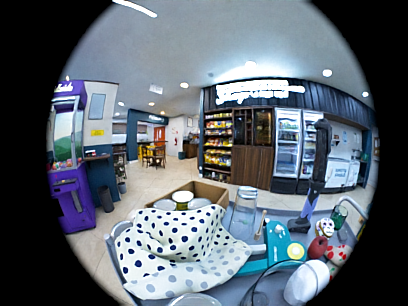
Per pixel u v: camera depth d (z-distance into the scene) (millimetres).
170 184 2457
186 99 3771
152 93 2794
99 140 909
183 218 199
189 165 4555
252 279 91
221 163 2775
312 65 783
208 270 110
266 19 438
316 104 1280
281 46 819
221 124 2699
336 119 1070
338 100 773
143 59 1162
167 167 4008
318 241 72
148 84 2168
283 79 1685
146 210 193
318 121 152
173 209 233
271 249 140
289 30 427
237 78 2217
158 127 7128
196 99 3827
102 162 978
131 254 67
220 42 1089
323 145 146
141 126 7121
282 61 1164
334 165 1041
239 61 1546
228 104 2484
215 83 2572
